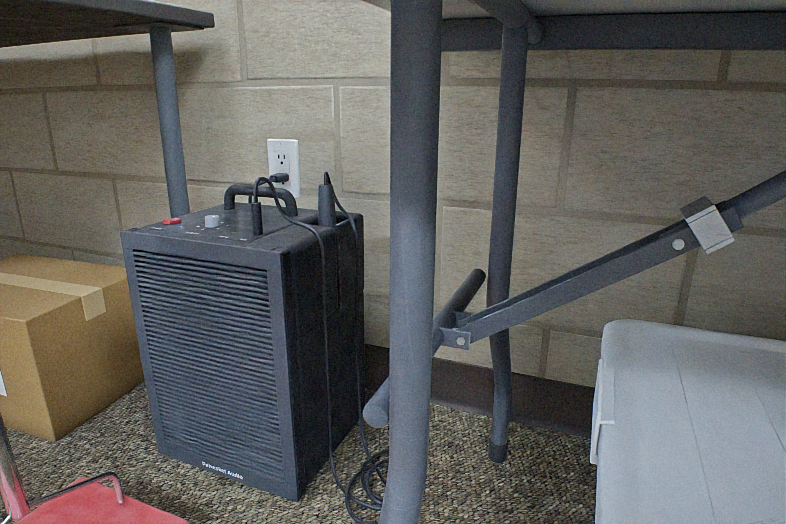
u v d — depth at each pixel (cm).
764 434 42.0
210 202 108.9
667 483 36.7
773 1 51.9
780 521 32.9
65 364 88.3
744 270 74.0
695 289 77.4
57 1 65.1
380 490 78.3
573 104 76.7
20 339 81.7
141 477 80.0
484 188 85.5
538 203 82.8
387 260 96.5
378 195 93.5
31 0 62.6
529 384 92.3
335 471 80.2
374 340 102.8
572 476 81.1
